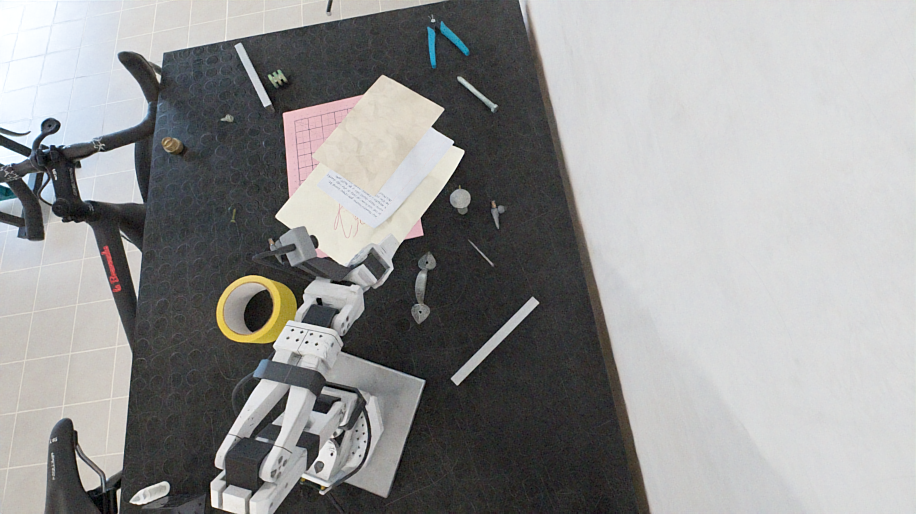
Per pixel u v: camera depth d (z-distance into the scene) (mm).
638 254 425
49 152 716
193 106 728
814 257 199
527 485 517
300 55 744
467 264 607
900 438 168
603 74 442
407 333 584
